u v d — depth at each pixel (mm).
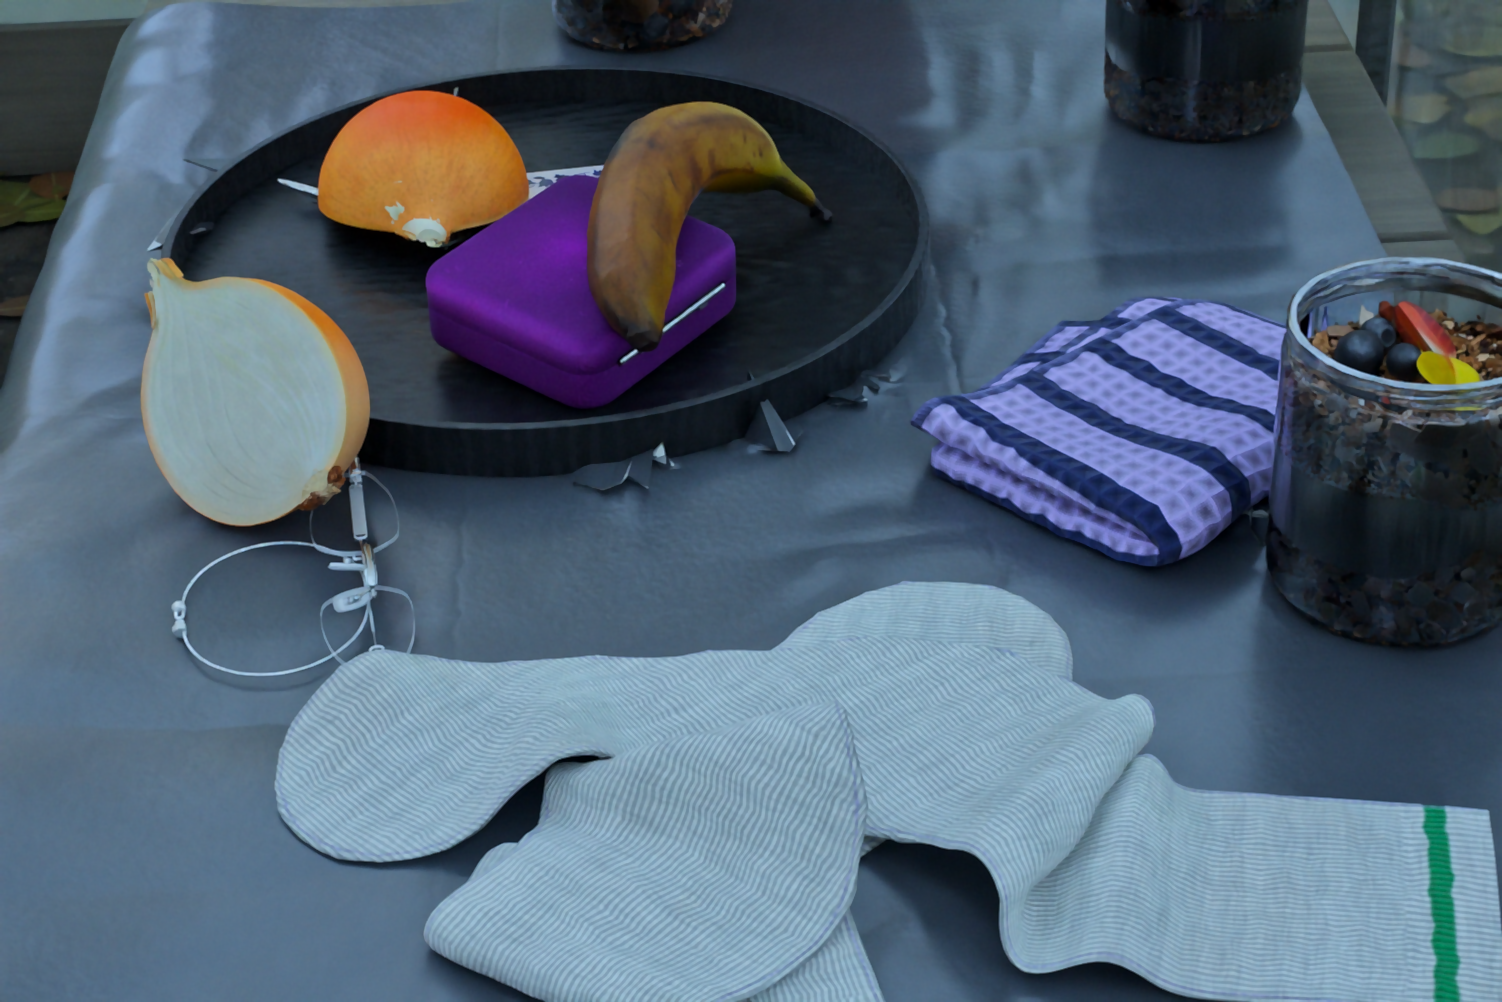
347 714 864
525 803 843
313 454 948
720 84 1216
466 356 1041
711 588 934
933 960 781
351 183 1115
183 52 1294
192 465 971
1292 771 844
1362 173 1167
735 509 972
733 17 1319
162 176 1189
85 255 1139
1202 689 879
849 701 869
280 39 1312
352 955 790
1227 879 800
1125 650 897
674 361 1047
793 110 1199
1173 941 775
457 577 941
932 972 777
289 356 946
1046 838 783
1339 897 792
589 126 1215
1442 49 1672
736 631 913
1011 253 1118
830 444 1003
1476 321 906
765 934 781
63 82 2769
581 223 1056
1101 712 834
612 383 1016
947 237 1131
